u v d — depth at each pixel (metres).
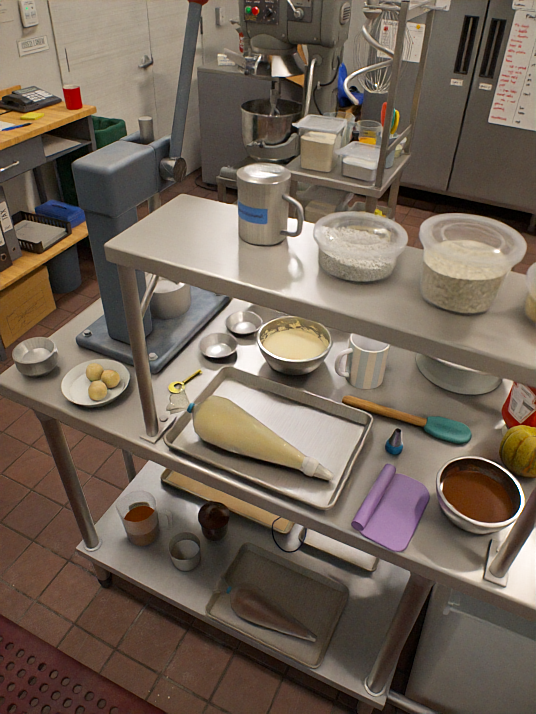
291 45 2.957
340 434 1.015
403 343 0.618
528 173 3.420
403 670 1.532
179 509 1.661
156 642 1.579
